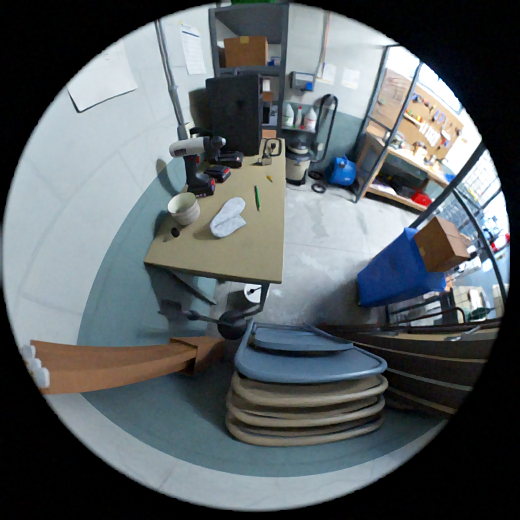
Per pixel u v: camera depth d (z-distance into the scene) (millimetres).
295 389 300
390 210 1841
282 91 616
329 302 1237
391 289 767
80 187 182
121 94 170
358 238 1566
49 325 115
